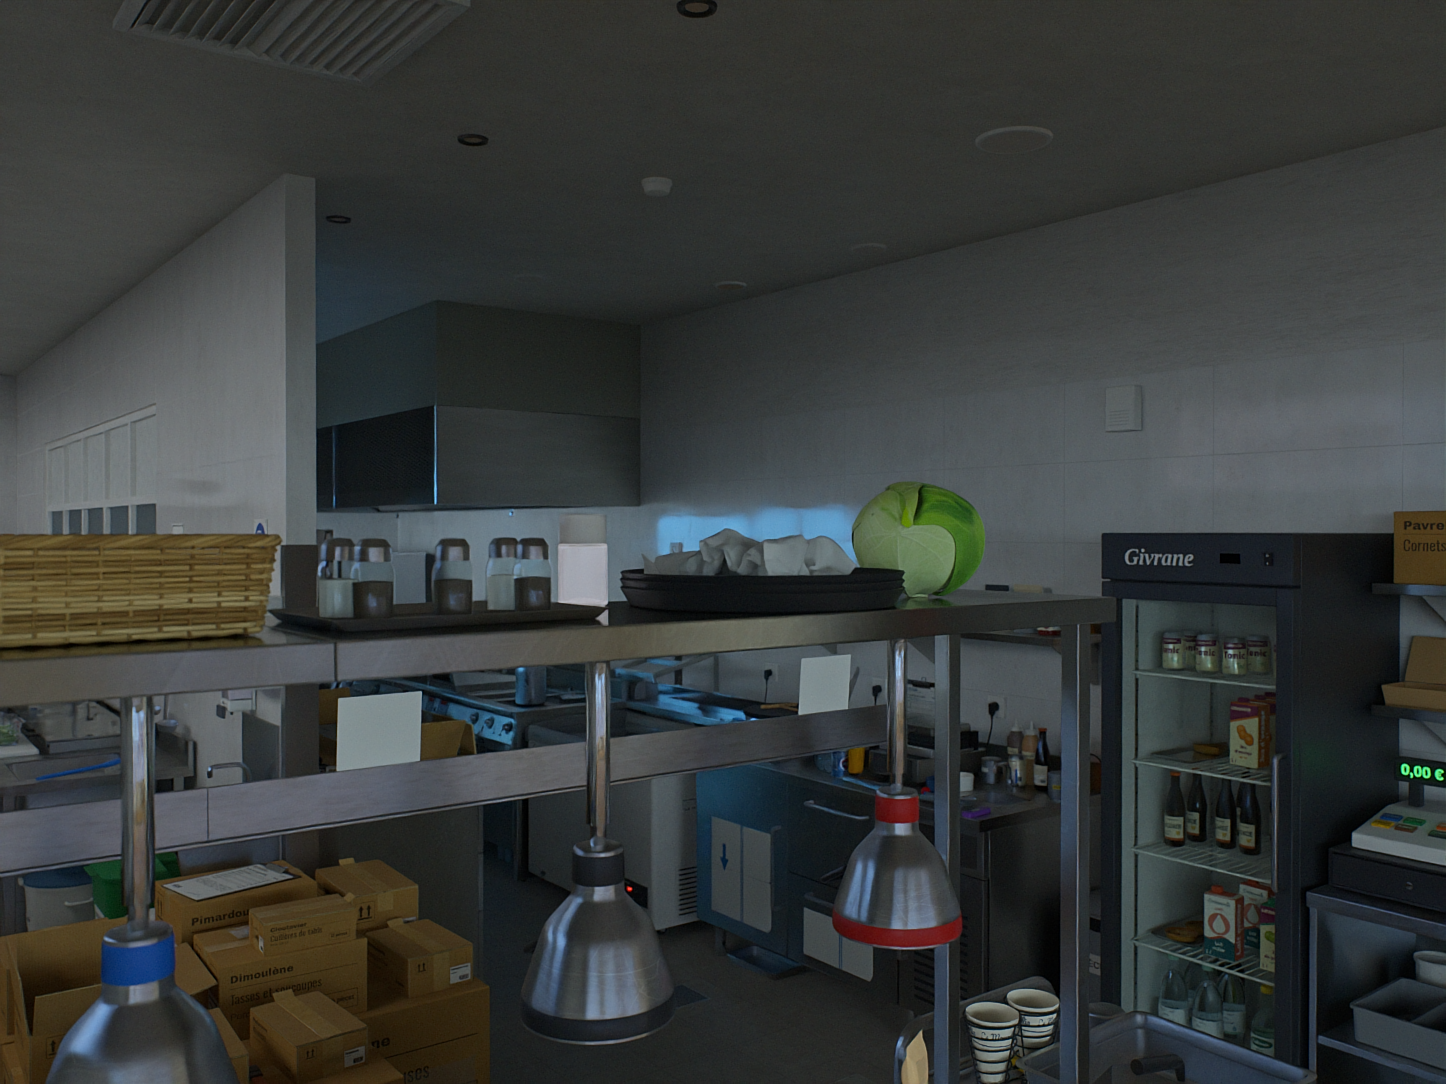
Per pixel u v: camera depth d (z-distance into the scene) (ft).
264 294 13.374
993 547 15.646
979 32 9.175
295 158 12.291
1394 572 10.876
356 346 22.759
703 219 14.704
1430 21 8.976
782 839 15.530
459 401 20.112
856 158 12.288
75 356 22.987
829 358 18.162
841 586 4.425
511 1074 13.337
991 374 15.669
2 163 12.460
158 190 13.451
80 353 22.558
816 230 15.243
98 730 17.456
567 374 21.357
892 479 17.103
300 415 12.901
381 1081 8.961
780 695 19.113
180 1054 3.407
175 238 15.667
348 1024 9.279
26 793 14.643
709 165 12.525
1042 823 13.463
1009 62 9.764
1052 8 8.753
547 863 19.998
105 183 13.179
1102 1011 6.996
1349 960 10.662
